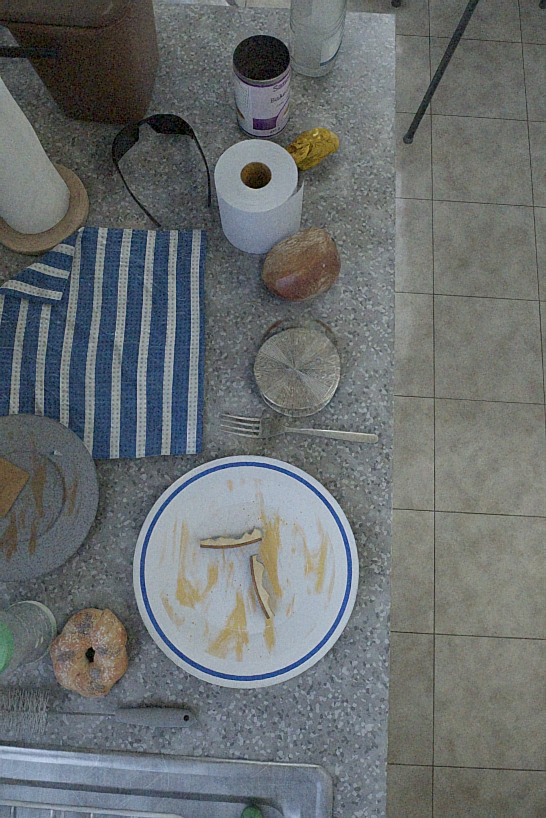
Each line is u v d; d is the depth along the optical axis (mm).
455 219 1763
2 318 720
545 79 1884
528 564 1529
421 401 1631
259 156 664
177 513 653
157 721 603
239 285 735
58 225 739
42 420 675
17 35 642
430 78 1883
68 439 671
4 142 583
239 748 613
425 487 1576
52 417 692
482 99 1864
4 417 675
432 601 1508
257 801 601
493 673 1467
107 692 609
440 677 1465
